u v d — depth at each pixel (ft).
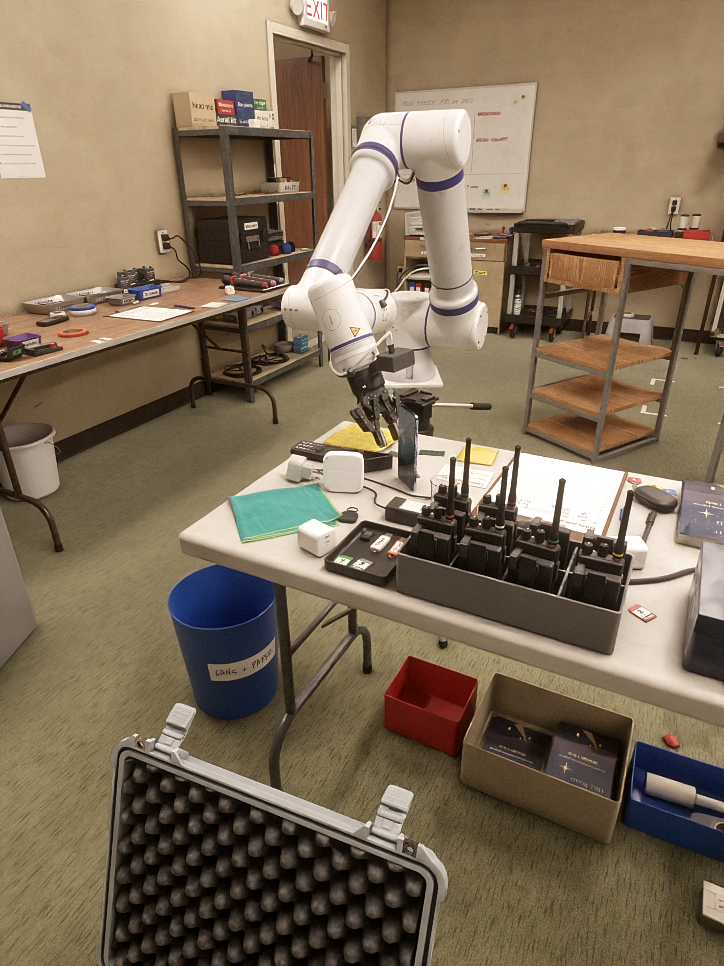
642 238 9.520
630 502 2.475
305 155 16.654
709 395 12.674
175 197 11.352
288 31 13.131
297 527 3.587
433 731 5.041
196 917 3.002
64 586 7.197
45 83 8.824
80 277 9.943
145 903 3.141
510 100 16.006
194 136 11.395
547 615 2.696
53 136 9.082
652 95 14.650
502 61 15.772
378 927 2.687
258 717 5.444
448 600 2.920
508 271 16.942
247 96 11.887
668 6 13.875
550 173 16.299
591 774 4.651
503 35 15.535
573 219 16.265
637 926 3.918
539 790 4.459
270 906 2.810
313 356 14.489
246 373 12.433
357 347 4.216
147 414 11.798
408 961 2.570
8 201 8.694
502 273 16.613
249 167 12.959
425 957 2.568
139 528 8.331
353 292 4.220
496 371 14.351
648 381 13.535
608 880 4.170
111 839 3.165
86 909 4.057
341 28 14.855
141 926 3.143
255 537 3.502
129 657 6.136
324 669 4.991
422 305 6.790
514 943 3.843
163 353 11.861
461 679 5.364
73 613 6.757
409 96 17.089
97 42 9.399
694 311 16.065
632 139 15.178
